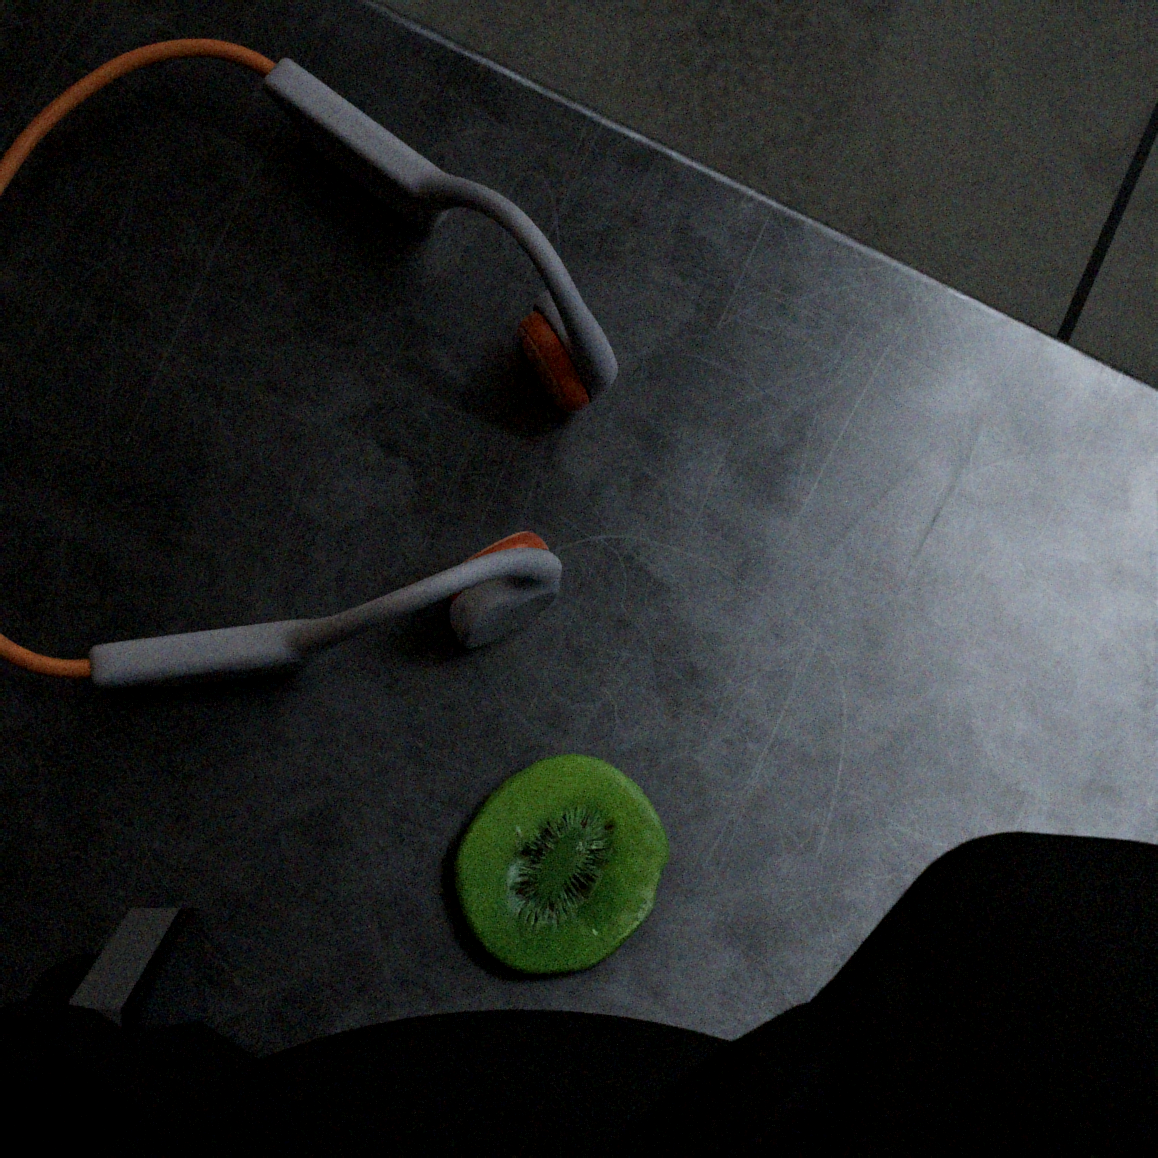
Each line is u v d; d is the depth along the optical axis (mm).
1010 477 604
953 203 1578
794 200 1563
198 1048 203
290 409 582
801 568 593
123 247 582
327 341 585
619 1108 129
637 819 571
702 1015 573
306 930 564
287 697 571
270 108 592
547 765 570
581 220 599
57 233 580
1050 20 1606
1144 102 1607
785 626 590
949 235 1574
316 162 592
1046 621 599
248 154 590
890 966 87
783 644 589
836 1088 81
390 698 575
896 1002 83
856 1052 83
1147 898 83
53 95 585
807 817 584
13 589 566
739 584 590
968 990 77
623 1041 139
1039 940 77
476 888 563
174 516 574
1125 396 611
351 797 570
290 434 581
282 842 566
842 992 90
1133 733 598
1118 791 595
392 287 590
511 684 579
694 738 583
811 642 591
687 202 603
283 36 595
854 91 1580
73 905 558
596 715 581
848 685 590
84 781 562
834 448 599
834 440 599
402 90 597
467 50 602
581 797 570
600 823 571
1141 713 599
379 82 597
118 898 559
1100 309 1581
